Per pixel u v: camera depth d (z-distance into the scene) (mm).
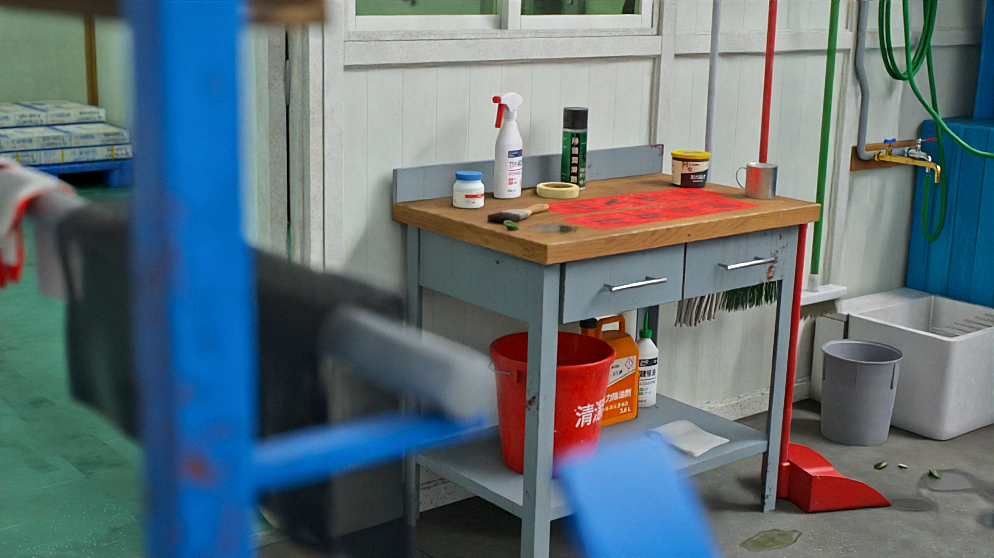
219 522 615
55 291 1200
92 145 7745
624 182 3460
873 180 4343
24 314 5058
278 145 2991
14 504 3333
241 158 583
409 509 810
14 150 7461
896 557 3169
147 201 581
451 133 3196
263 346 811
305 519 800
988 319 4164
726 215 3040
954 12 4442
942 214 4369
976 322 4130
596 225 2879
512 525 3290
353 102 3000
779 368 3322
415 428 689
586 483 523
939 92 4482
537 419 2821
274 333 793
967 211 4319
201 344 589
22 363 4462
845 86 4123
